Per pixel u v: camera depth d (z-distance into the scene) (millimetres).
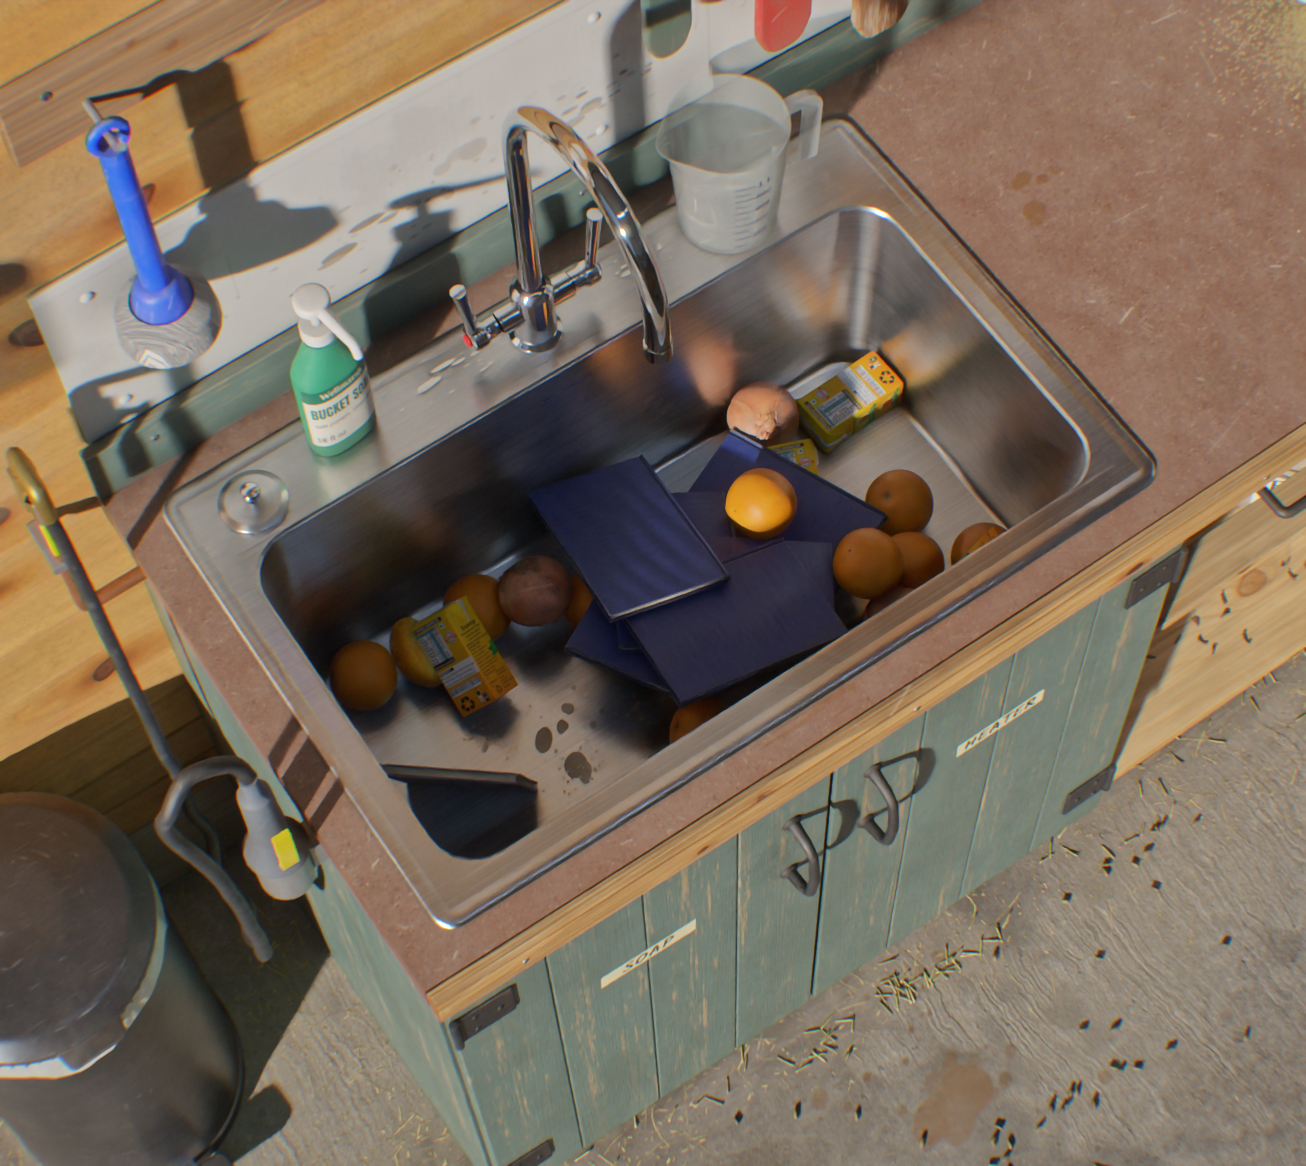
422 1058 2801
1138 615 2628
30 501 2292
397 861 2264
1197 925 3165
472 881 2255
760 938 2706
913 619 2362
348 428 2428
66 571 2422
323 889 2717
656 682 2524
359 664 2567
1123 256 2546
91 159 2083
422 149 2345
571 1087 2731
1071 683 2669
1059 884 3195
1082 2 2698
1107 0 2699
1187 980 3132
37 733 2737
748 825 2319
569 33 2340
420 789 2580
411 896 2252
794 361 2754
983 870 3041
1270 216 2566
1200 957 3145
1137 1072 3080
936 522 2707
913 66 2660
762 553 2593
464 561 2656
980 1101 3068
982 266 2543
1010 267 2542
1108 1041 3099
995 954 3150
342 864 2267
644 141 2529
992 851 2998
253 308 2378
